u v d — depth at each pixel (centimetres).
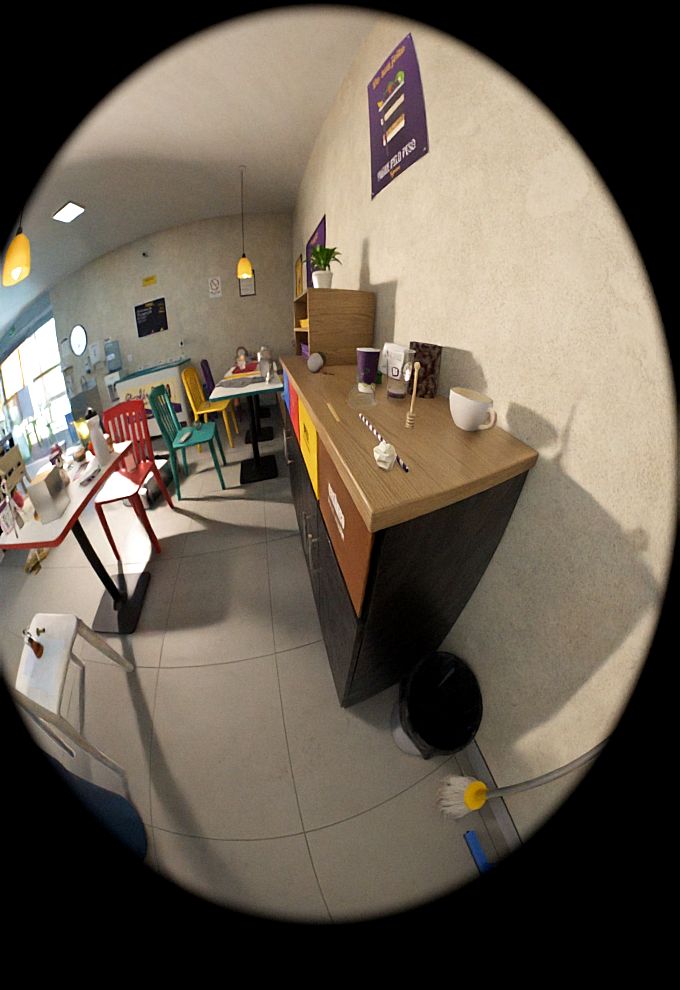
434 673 64.0
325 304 90.0
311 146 133.4
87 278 192.8
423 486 27.6
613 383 16.3
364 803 44.1
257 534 152.1
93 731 39.2
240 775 50.6
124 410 129.6
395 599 38.0
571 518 27.9
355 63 43.9
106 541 133.0
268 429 294.1
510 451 35.2
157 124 58.3
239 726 65.4
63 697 40.4
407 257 68.3
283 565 132.2
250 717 68.9
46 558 101.2
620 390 14.9
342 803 44.8
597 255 12.0
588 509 23.8
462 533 36.3
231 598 113.0
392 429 42.2
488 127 19.8
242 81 53.4
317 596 94.9
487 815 25.6
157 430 281.1
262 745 60.9
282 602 113.0
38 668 24.1
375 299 96.8
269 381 182.1
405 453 34.6
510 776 27.3
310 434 66.9
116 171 75.7
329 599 65.3
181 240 236.9
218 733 61.6
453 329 56.0
